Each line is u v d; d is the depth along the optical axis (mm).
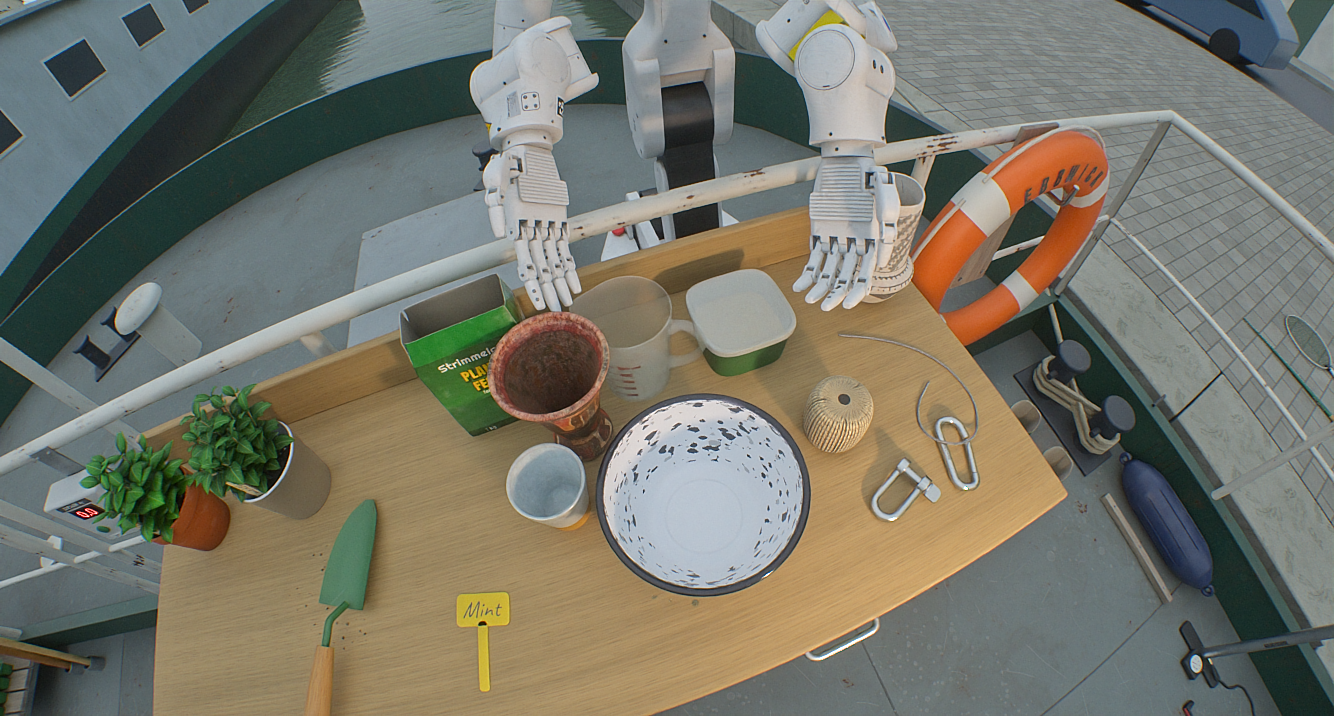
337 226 2255
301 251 2160
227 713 358
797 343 645
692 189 630
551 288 483
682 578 447
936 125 1779
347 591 460
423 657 425
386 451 570
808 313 674
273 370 1704
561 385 528
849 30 382
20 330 1613
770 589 467
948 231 757
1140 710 869
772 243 693
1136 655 963
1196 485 1068
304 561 479
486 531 510
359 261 1774
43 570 619
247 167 2482
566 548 499
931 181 1927
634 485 506
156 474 393
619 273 631
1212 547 1016
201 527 447
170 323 1611
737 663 425
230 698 369
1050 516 1252
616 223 616
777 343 587
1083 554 1168
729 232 646
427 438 580
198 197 2364
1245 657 864
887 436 560
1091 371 1430
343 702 388
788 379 613
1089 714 900
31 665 762
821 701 1032
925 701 1002
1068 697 940
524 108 444
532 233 476
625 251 1432
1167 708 851
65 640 905
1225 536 969
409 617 450
